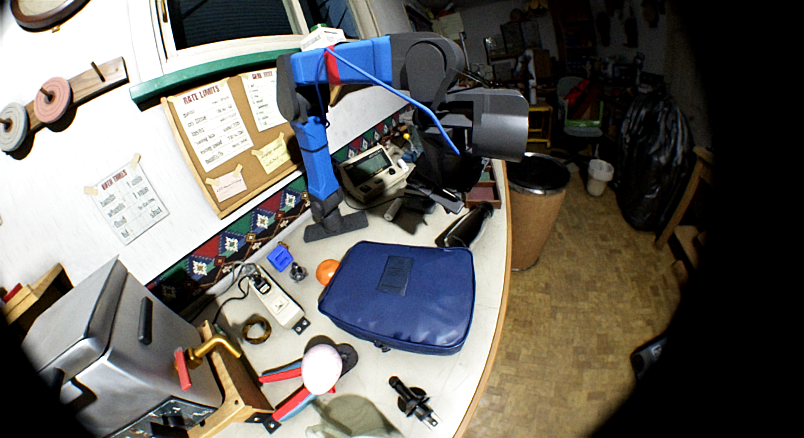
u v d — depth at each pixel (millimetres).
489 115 135
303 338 240
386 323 182
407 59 147
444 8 2202
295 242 513
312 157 375
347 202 637
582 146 1219
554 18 1244
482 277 242
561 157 1309
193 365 89
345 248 440
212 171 389
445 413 77
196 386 74
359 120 840
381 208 547
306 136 348
